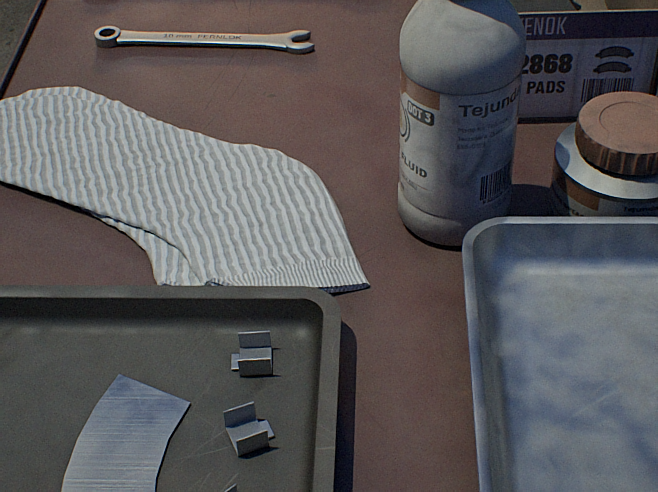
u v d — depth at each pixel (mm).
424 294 571
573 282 554
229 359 538
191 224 606
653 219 553
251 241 594
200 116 698
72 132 675
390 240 603
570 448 478
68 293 552
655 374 507
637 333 527
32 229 621
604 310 539
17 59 753
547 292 550
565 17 633
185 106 707
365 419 511
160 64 745
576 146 585
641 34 640
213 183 633
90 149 661
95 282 587
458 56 516
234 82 725
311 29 772
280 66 738
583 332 528
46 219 627
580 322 533
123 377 530
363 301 569
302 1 801
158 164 648
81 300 551
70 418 514
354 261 585
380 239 604
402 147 577
